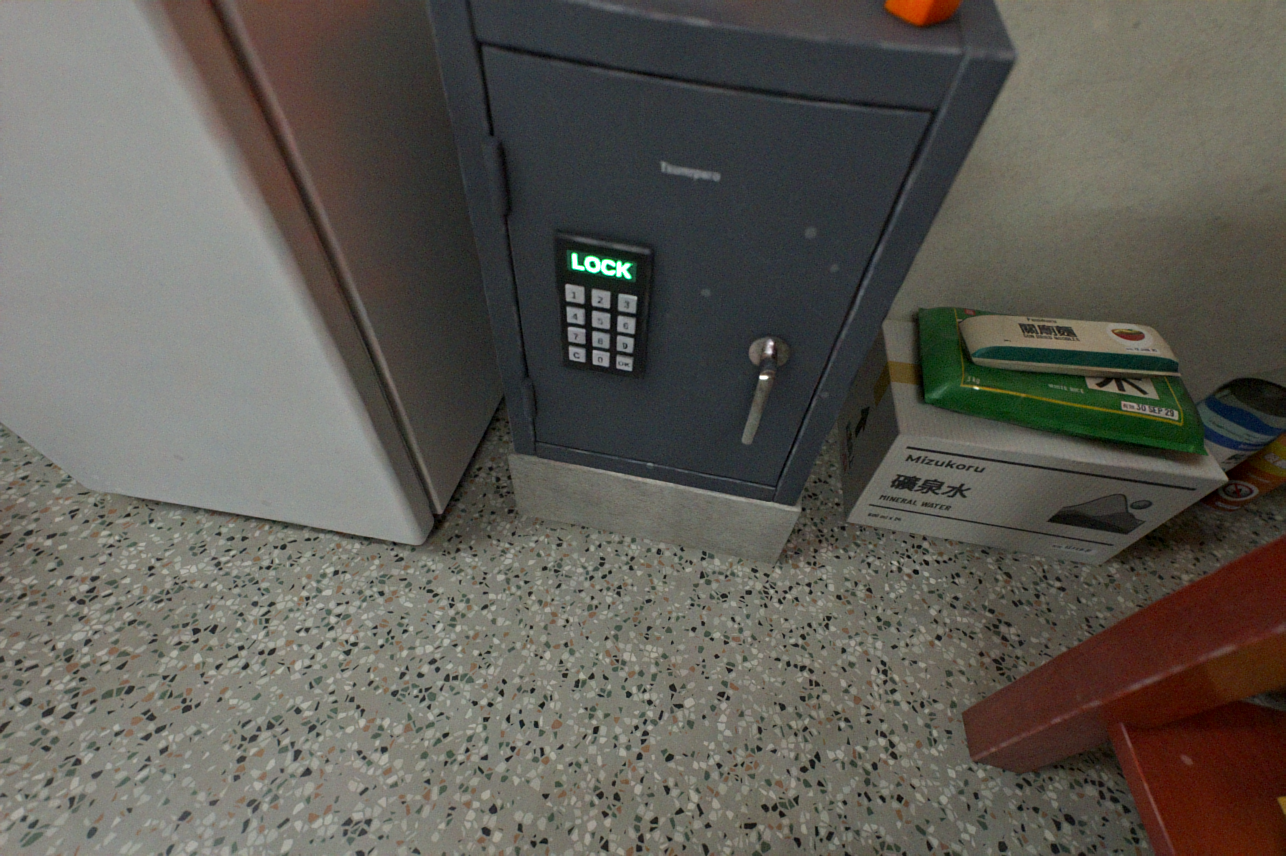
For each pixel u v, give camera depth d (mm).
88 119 451
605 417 763
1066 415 819
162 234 515
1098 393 820
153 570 880
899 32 437
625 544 956
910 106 446
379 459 719
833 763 776
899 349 959
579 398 744
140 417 734
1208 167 820
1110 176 838
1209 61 745
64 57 422
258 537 921
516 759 750
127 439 777
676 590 911
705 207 527
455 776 735
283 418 685
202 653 811
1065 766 805
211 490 847
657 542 963
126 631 825
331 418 669
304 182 524
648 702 803
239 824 700
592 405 750
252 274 528
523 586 896
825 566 959
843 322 600
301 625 839
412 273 706
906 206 497
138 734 752
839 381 645
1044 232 900
